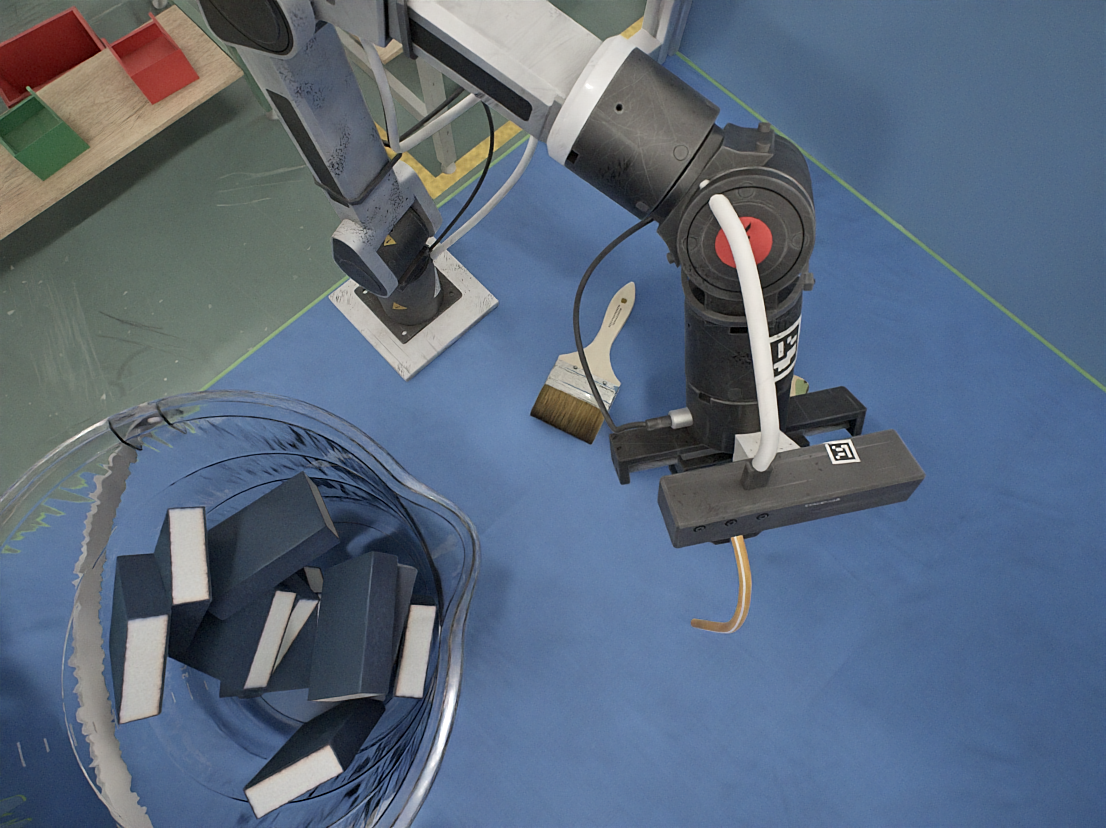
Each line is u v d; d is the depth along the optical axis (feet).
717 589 1.941
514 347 2.181
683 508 0.940
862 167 2.283
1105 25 1.489
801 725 1.827
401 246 1.745
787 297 0.928
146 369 4.958
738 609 1.315
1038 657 1.883
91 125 4.923
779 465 0.965
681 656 1.882
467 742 1.812
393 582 1.500
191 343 5.025
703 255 0.864
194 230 5.337
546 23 0.834
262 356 2.169
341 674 1.400
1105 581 1.950
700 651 1.887
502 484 2.037
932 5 1.743
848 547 1.980
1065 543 1.985
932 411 2.115
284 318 5.093
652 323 2.210
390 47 5.164
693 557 1.969
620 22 6.037
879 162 2.215
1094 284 1.931
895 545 1.982
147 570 1.385
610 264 2.279
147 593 1.285
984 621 1.914
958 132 1.930
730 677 1.865
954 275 2.270
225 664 1.428
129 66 5.083
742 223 0.818
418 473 2.047
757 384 0.812
